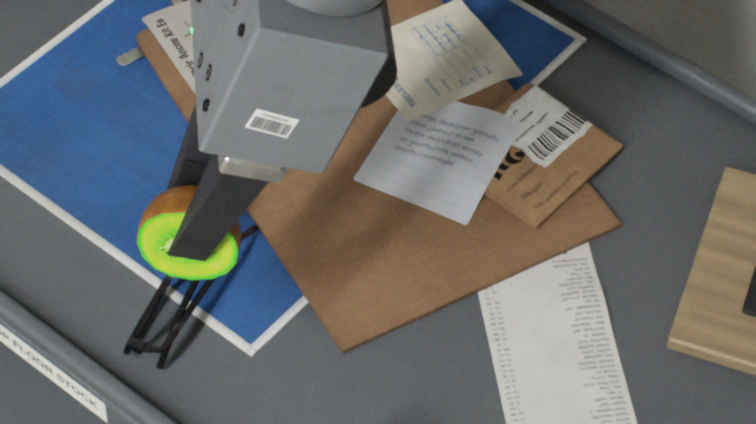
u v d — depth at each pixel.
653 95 1.305
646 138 1.281
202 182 0.951
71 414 1.505
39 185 1.237
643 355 1.170
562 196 1.237
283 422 1.132
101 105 1.282
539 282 1.202
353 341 1.165
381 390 1.148
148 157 1.254
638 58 1.327
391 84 0.905
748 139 1.283
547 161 1.254
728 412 1.146
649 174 1.261
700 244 1.211
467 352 1.168
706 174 1.262
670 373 1.162
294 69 0.852
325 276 1.192
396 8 1.341
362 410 1.139
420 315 1.179
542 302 1.192
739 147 1.278
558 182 1.244
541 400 1.146
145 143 1.262
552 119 1.277
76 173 1.244
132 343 1.122
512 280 1.202
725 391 1.155
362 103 0.876
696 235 1.230
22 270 1.197
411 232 1.217
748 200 1.234
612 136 1.281
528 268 1.207
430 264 1.203
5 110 1.276
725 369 1.165
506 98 1.291
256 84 0.857
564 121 1.277
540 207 1.230
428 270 1.200
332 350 1.166
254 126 0.879
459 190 1.238
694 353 1.166
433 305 1.184
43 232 1.216
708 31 1.506
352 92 0.868
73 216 1.222
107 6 1.340
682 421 1.141
